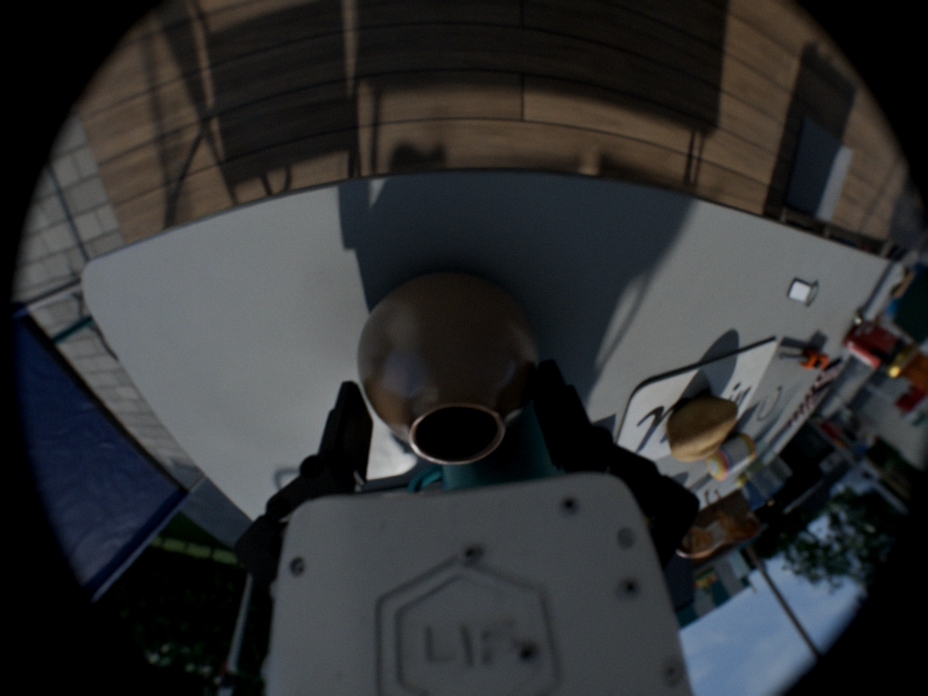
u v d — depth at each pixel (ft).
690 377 0.754
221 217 0.370
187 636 3.814
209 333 0.476
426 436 0.506
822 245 0.583
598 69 1.908
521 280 0.532
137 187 1.640
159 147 1.534
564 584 0.165
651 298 0.594
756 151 2.364
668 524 0.243
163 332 0.446
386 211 0.432
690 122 2.200
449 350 0.361
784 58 1.646
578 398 0.404
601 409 0.766
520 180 0.435
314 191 0.391
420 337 0.364
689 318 0.645
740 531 1.274
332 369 0.573
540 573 0.174
